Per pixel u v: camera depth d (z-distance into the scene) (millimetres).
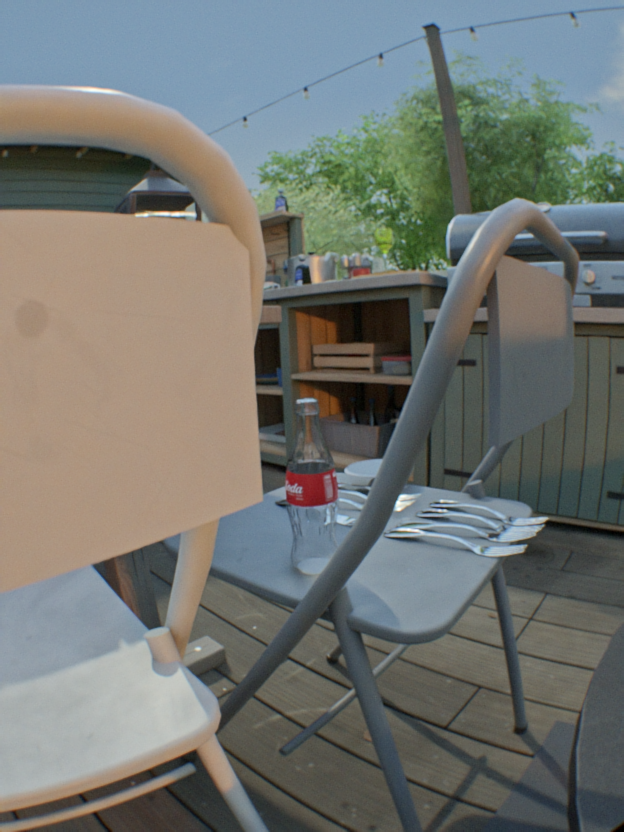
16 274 123
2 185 2834
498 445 283
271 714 771
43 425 135
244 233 193
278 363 2906
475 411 1634
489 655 889
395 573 458
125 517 161
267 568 486
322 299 2054
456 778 554
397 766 377
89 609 389
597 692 244
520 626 975
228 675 896
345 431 2261
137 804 502
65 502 142
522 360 302
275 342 2876
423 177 12713
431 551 500
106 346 152
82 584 436
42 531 135
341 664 928
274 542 552
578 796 156
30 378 131
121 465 159
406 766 605
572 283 515
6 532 124
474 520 572
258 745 682
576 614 966
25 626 342
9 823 255
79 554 146
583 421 1356
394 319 2467
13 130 109
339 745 679
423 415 294
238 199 182
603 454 1314
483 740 636
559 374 369
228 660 951
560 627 931
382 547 522
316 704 799
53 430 138
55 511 139
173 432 176
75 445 145
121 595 768
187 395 180
